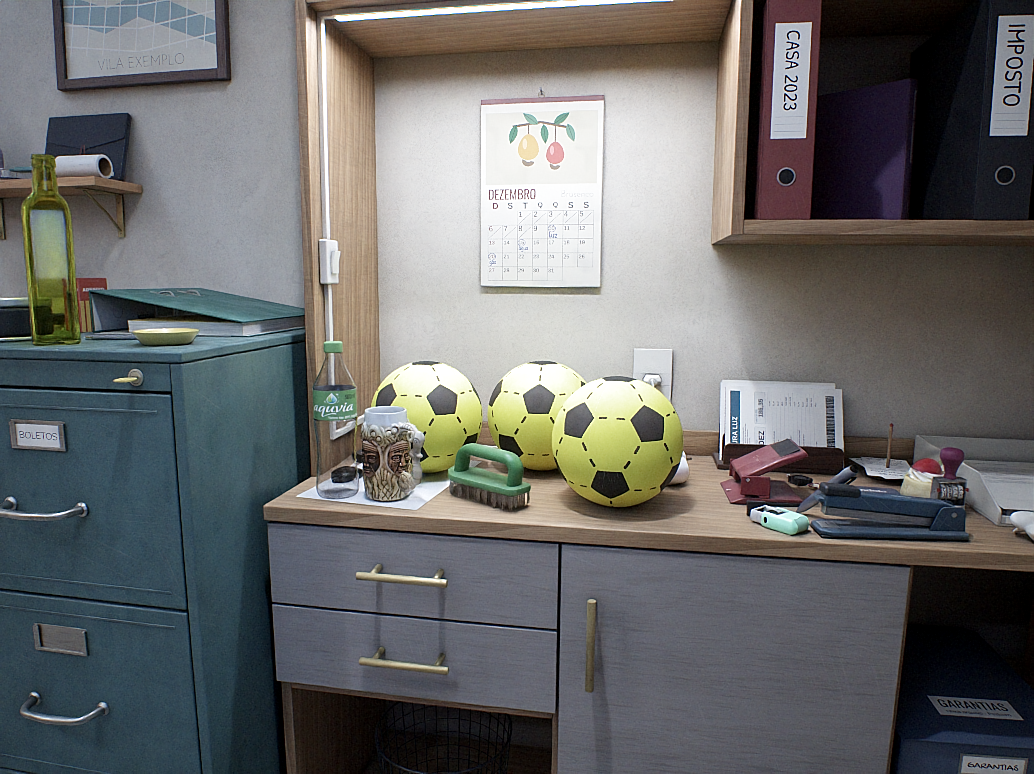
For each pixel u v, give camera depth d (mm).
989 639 1314
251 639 1071
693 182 1308
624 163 1325
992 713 1017
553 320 1393
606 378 1037
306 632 1074
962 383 1276
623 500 999
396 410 1104
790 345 1321
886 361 1294
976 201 963
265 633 1113
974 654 1185
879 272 1274
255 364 1062
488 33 1227
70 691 998
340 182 1244
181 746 976
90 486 938
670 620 968
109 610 963
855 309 1291
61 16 1465
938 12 1093
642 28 1196
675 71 1285
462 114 1365
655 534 950
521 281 1384
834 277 1289
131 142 1498
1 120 1547
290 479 1183
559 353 1401
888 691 929
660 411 986
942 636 1248
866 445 1309
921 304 1269
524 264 1378
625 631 982
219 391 970
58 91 1511
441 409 1139
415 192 1404
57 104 1516
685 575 954
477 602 1015
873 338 1292
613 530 960
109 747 1001
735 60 1022
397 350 1460
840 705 943
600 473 971
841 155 1167
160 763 988
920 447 1260
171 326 1132
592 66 1309
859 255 1276
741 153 1010
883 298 1279
